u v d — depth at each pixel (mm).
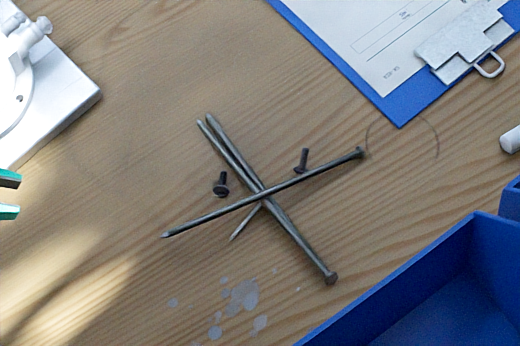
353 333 433
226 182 715
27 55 741
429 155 726
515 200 430
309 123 739
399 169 720
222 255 687
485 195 710
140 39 777
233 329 661
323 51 767
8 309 665
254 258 686
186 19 786
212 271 681
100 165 721
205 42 775
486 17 776
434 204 706
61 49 773
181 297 672
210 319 663
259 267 683
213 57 768
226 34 779
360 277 679
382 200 708
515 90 754
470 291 472
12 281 676
